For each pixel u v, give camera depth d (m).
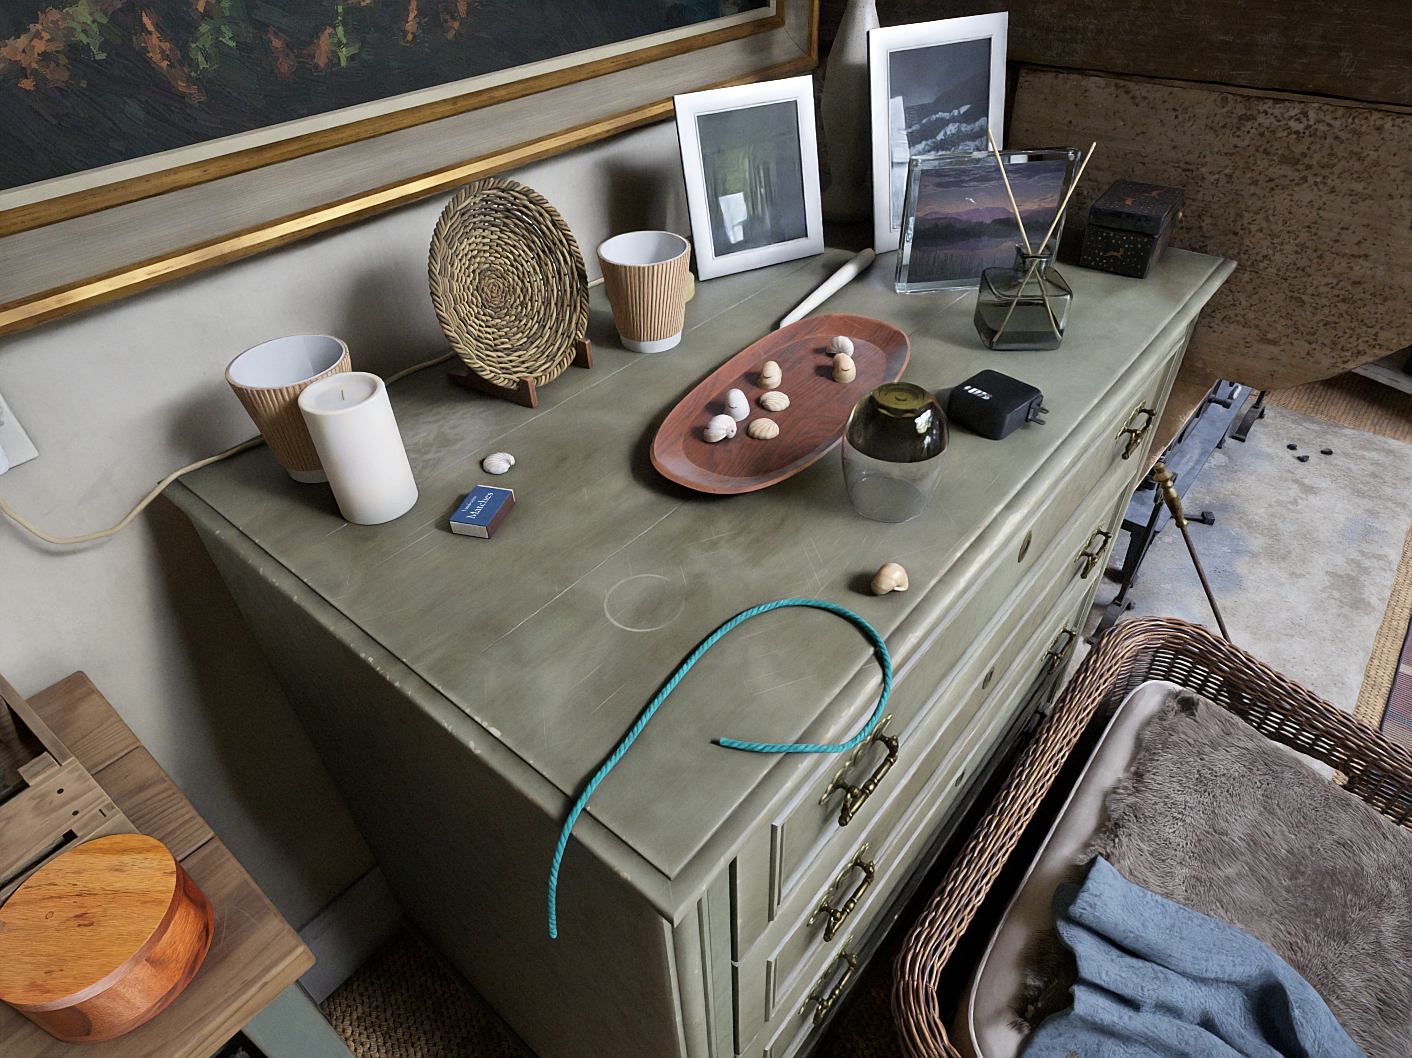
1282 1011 0.972
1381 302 1.078
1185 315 1.013
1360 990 1.035
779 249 1.148
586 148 1.117
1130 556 1.963
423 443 0.840
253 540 0.731
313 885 1.266
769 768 0.538
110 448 0.814
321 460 0.709
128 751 0.777
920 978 0.962
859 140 1.210
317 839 1.235
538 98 0.993
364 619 0.651
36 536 0.795
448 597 0.667
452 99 0.911
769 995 0.769
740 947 0.669
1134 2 1.077
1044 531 0.944
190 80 0.731
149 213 0.735
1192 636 1.356
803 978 0.886
